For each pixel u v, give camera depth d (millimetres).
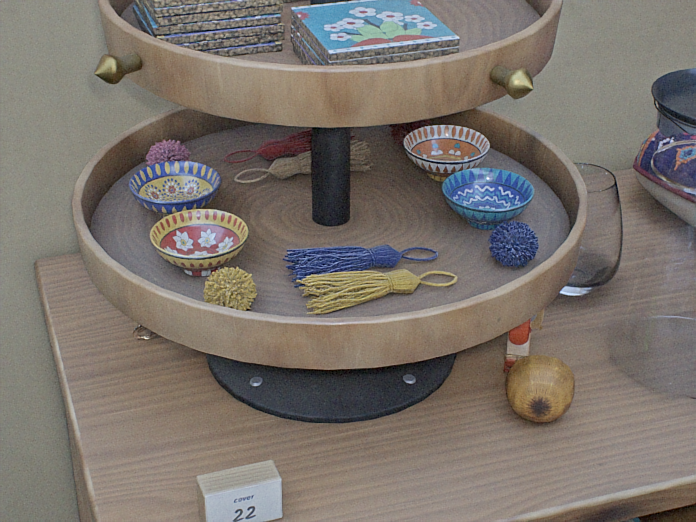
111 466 1000
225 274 935
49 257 1273
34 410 1364
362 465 1003
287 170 1129
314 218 1069
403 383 1080
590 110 1403
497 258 1001
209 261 965
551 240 1046
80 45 1187
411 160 1124
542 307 970
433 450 1019
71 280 1236
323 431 1039
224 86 848
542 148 1132
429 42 865
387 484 984
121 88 1220
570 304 1205
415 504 965
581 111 1400
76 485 1393
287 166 1129
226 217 1018
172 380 1097
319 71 826
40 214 1256
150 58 874
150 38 870
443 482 986
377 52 856
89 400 1073
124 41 893
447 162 1099
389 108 847
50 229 1267
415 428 1043
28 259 1276
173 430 1039
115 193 1111
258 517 942
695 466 1005
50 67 1188
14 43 1166
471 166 1111
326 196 1049
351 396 1063
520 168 1157
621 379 1103
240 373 1091
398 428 1043
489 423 1050
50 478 1413
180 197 1086
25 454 1387
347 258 988
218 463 1004
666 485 989
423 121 1183
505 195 1081
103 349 1137
